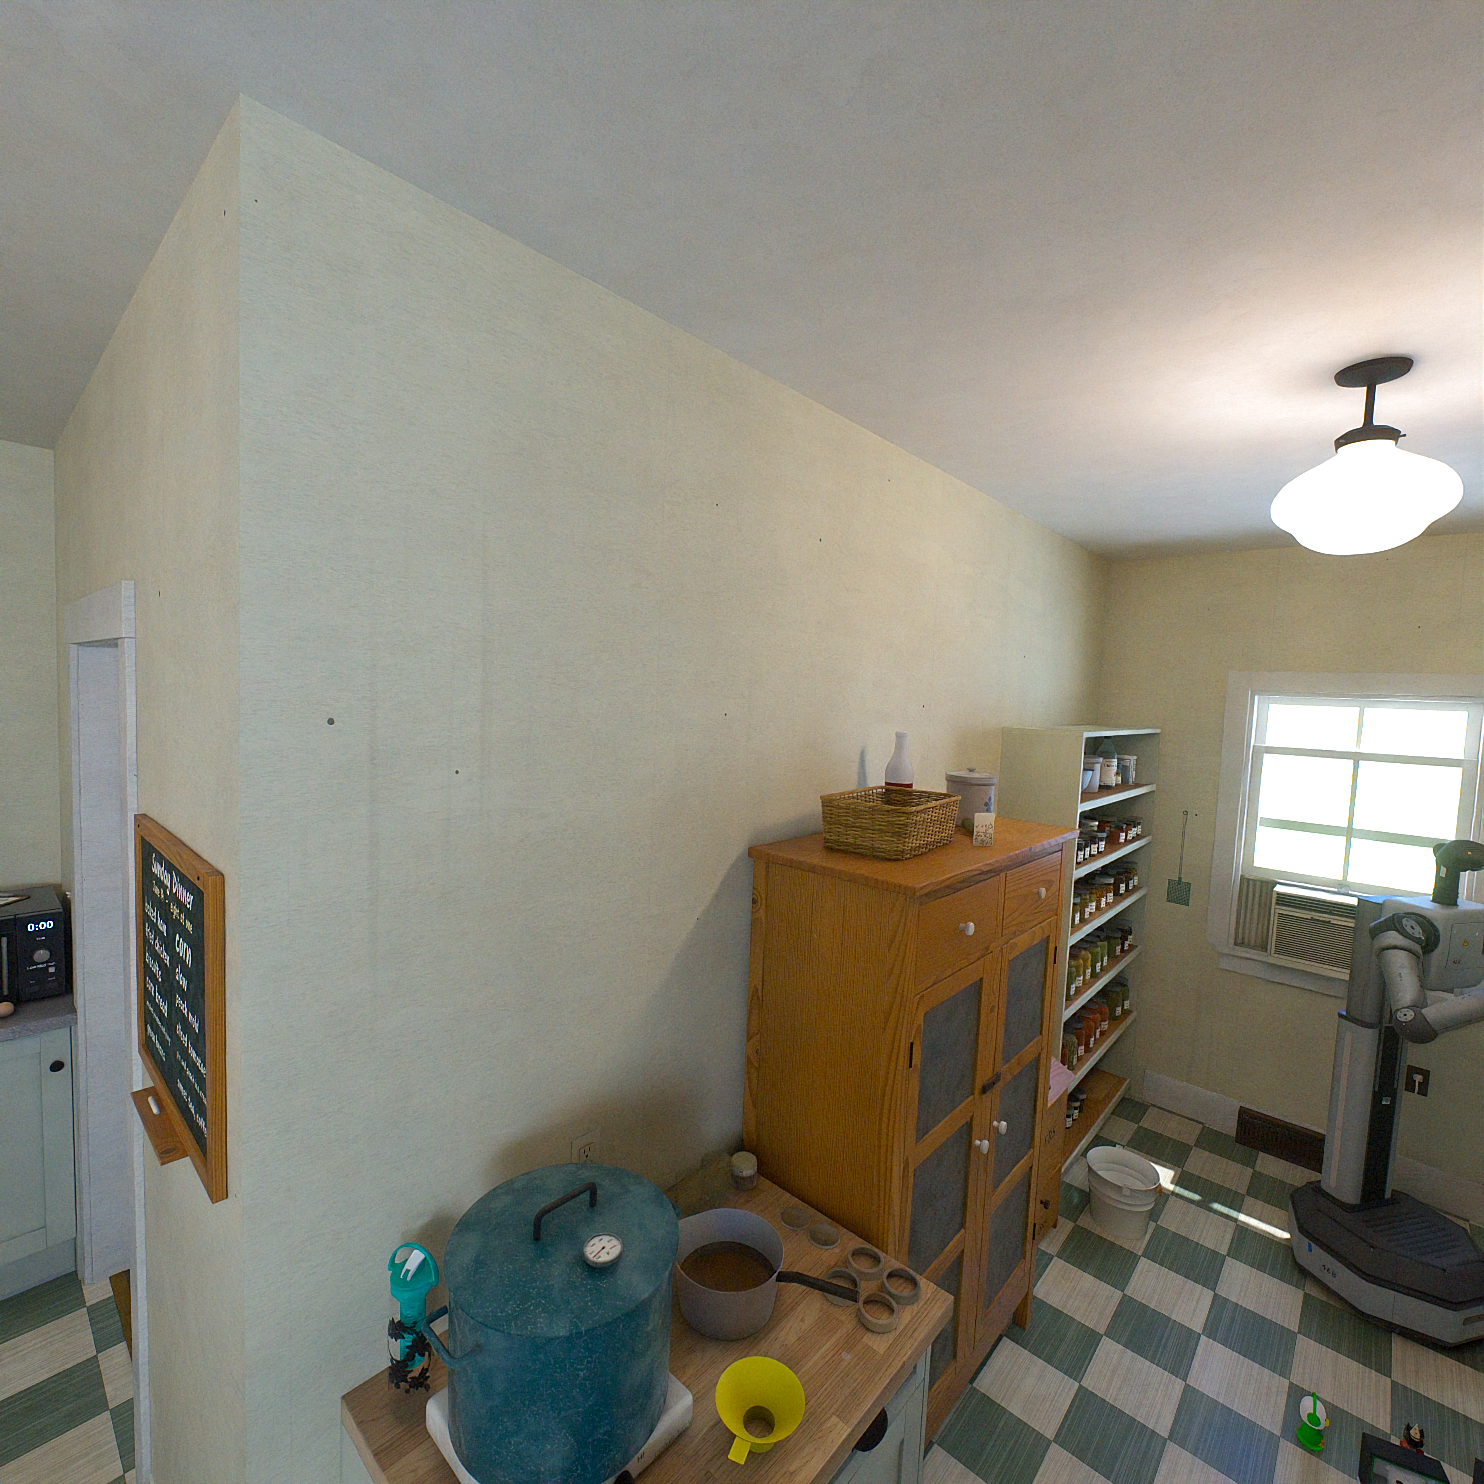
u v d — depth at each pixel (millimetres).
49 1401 1938
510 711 1292
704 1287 1276
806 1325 1328
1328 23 776
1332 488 1488
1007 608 2856
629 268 1302
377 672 1119
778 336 1529
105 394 1731
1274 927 3210
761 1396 1158
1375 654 3060
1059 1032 2779
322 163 1010
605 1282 994
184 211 1153
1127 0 763
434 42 850
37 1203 2247
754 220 1154
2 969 2206
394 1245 1207
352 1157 1145
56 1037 2247
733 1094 1833
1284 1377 2168
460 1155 1284
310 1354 1119
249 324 963
